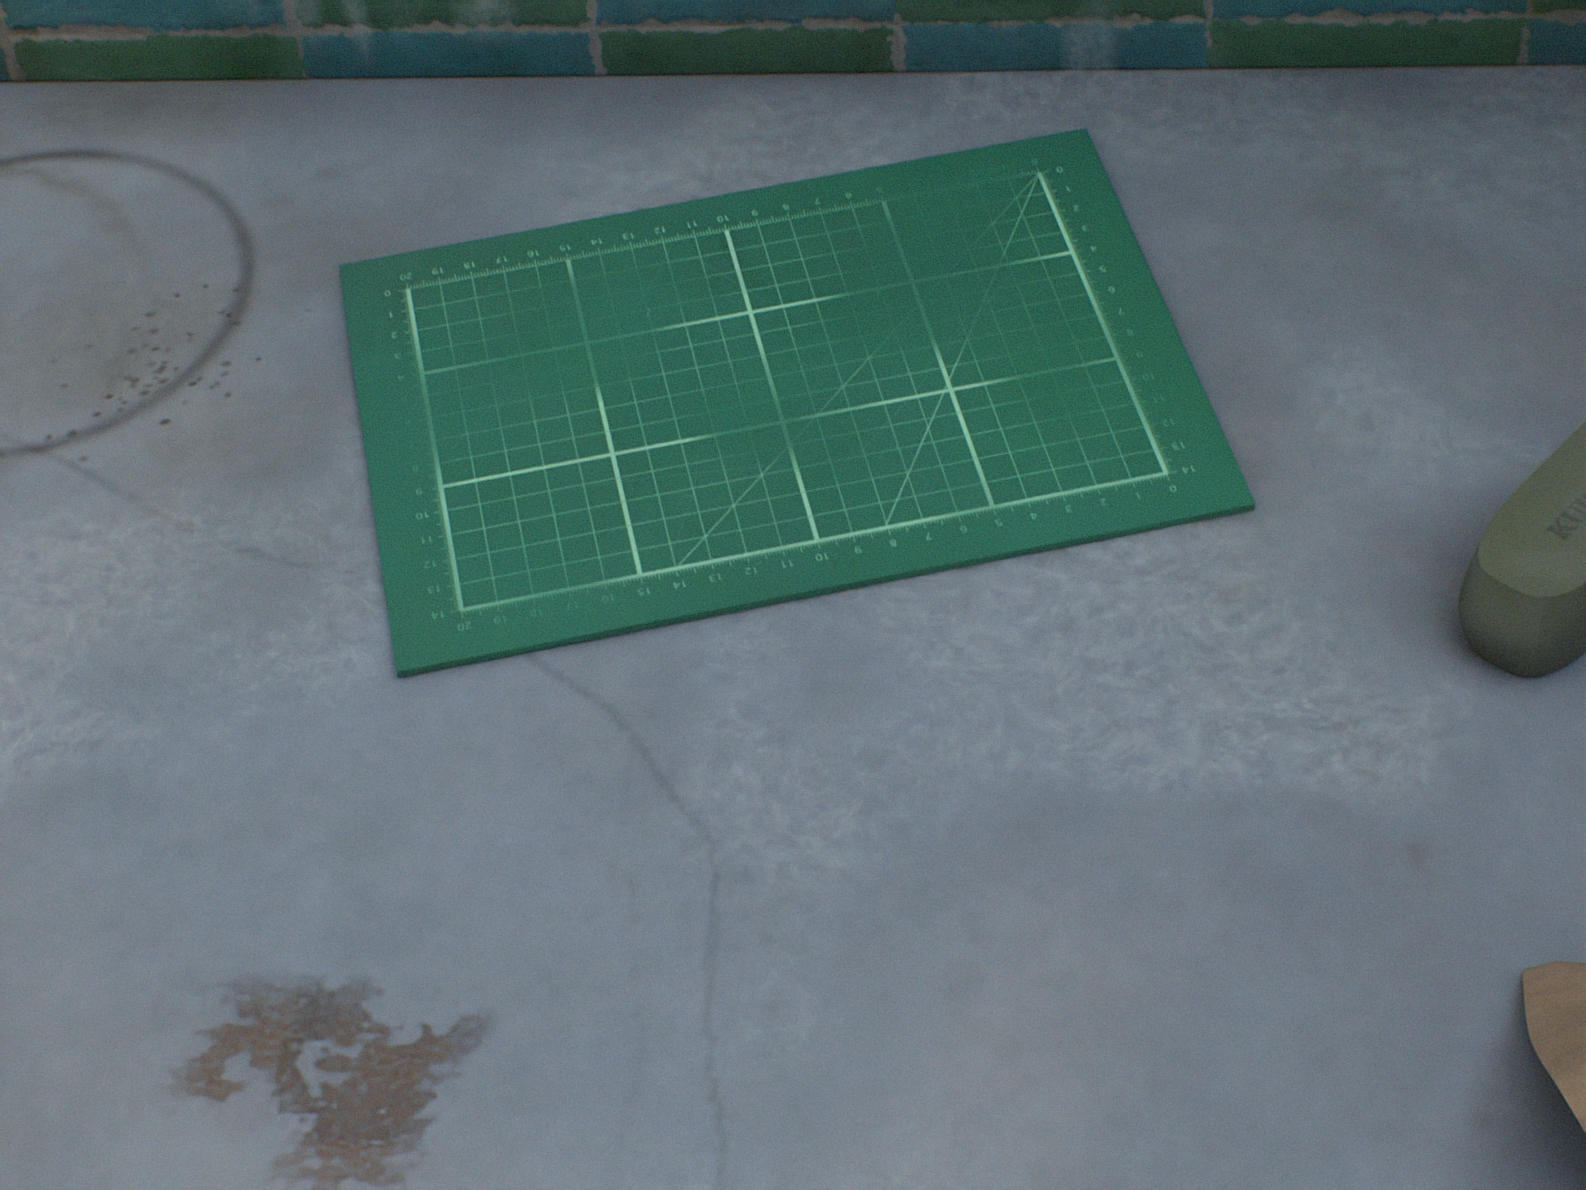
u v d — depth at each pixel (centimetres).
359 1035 70.4
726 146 93.4
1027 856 72.6
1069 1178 66.2
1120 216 89.1
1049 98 93.9
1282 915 70.8
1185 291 86.9
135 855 74.8
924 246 88.8
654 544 80.8
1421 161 90.4
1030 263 87.9
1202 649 77.0
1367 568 78.6
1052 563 79.6
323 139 95.3
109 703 78.5
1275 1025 68.6
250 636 79.9
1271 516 80.2
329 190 93.4
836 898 72.2
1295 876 71.6
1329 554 79.0
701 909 72.2
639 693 77.4
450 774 75.9
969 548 79.8
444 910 72.8
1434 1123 66.5
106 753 77.3
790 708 76.6
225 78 97.8
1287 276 87.1
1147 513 80.2
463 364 86.6
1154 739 75.0
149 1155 68.4
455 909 72.8
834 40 94.6
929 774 74.7
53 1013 71.5
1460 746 74.1
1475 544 78.9
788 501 81.6
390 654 79.0
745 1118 67.9
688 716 76.7
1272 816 73.0
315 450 84.9
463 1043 70.0
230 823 75.3
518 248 90.1
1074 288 86.9
